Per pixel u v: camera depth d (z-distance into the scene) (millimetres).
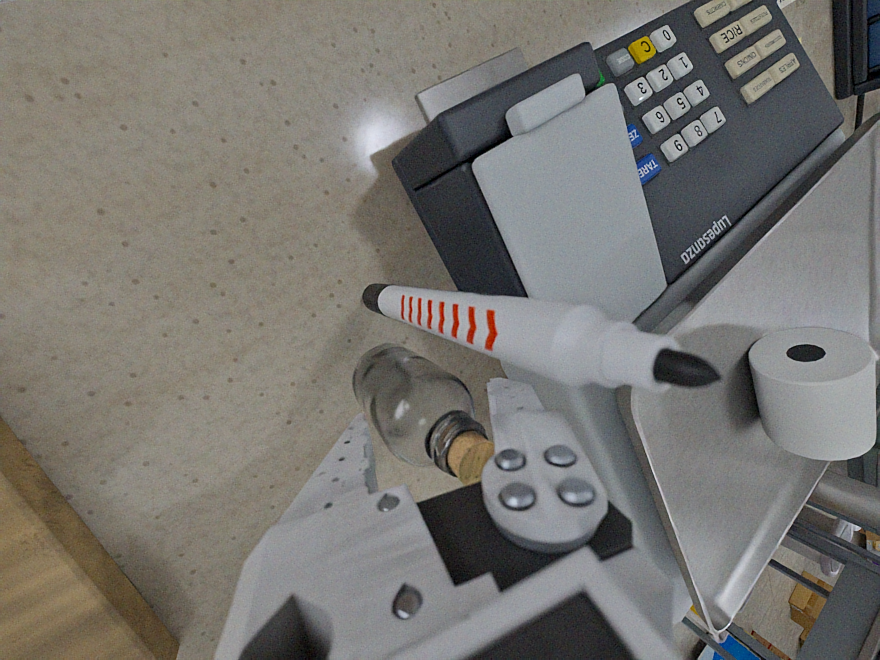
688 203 194
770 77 224
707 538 211
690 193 196
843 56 370
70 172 125
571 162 138
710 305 173
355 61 162
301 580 53
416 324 116
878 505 234
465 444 103
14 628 122
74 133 124
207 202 144
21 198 120
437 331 100
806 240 213
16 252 121
